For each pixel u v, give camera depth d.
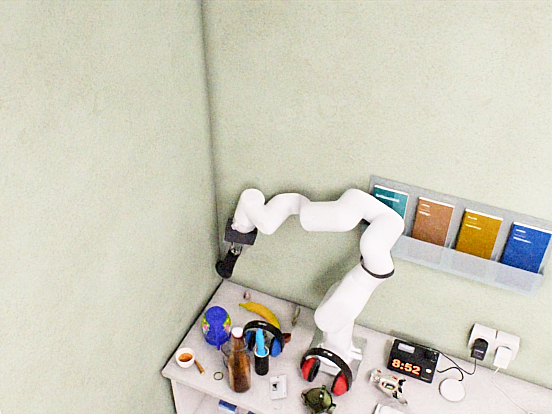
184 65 1.713
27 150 1.237
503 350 1.954
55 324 1.482
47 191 1.326
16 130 1.195
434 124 1.641
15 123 1.188
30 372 1.442
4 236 1.243
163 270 1.929
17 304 1.335
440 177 1.732
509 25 1.414
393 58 1.576
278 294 2.329
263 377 2.077
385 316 2.164
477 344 1.970
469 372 2.095
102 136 1.454
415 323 2.124
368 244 1.697
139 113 1.571
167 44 1.605
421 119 1.647
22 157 1.230
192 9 1.673
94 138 1.428
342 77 1.667
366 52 1.596
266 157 1.946
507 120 1.552
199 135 1.909
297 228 2.079
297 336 2.203
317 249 2.101
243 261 2.296
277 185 1.999
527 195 1.656
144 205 1.716
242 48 1.740
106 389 1.797
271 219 1.884
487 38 1.451
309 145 1.850
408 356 2.040
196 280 2.186
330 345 2.056
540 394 2.034
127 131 1.543
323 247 2.083
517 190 1.659
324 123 1.780
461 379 2.068
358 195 1.783
